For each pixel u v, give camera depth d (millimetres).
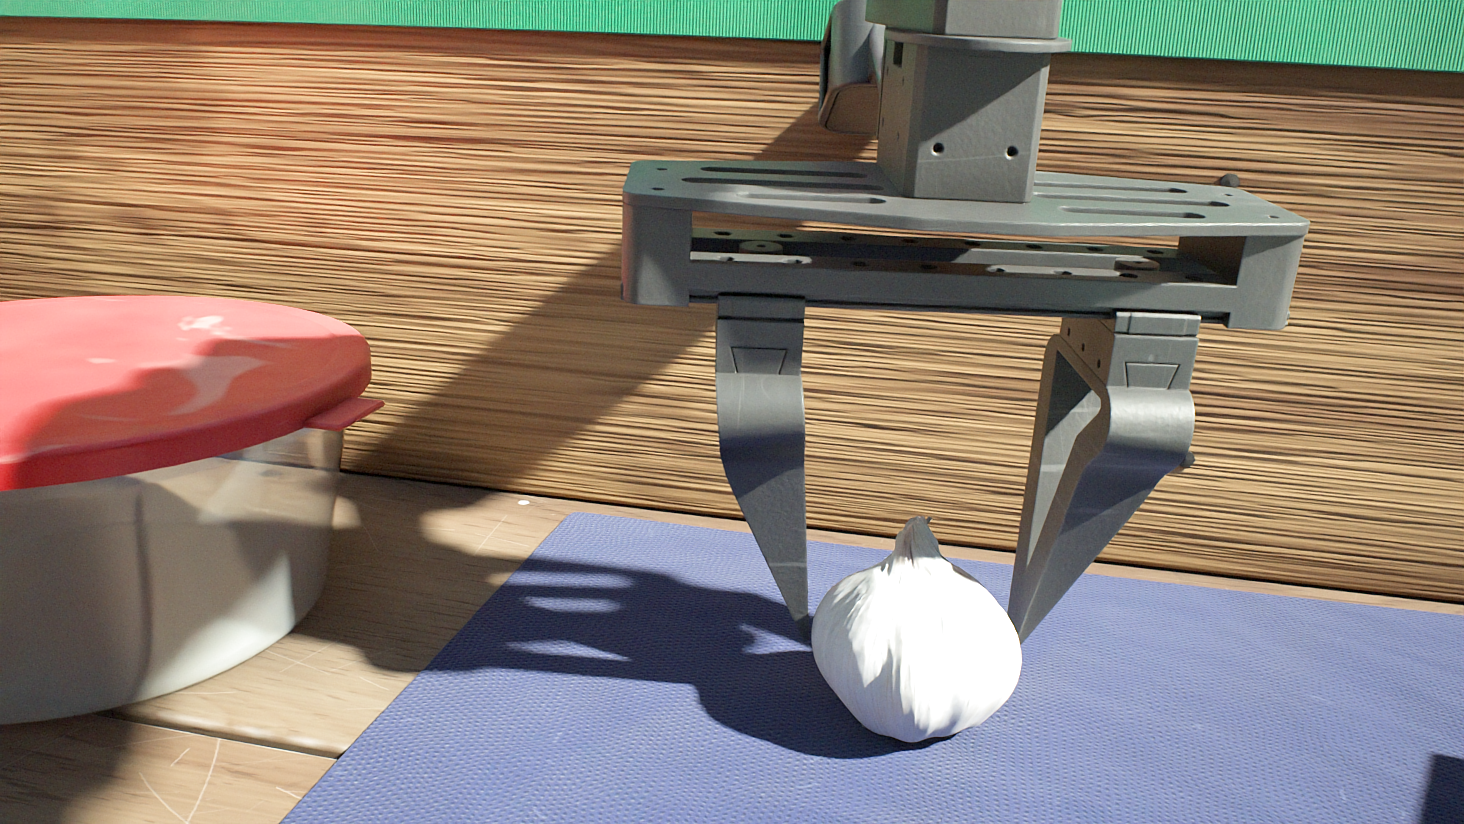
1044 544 288
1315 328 364
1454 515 371
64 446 250
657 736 287
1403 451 369
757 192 253
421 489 442
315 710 293
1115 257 278
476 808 257
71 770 264
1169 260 279
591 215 404
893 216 237
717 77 382
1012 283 255
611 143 396
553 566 379
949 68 244
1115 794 270
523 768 272
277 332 357
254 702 295
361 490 438
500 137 403
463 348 429
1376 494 374
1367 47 338
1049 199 261
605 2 382
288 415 287
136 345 336
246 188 429
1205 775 279
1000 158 251
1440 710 312
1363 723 304
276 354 333
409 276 425
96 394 289
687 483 425
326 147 418
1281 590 385
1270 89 348
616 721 292
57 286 459
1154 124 358
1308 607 371
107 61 427
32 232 455
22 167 447
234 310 384
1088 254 278
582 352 419
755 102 382
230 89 420
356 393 319
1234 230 247
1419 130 343
